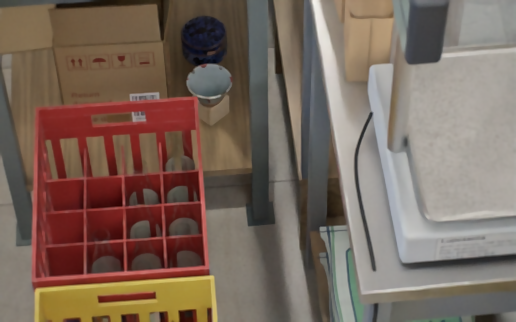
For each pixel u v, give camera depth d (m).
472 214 1.907
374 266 1.957
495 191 1.931
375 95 2.067
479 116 2.014
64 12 2.682
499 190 1.932
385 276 1.951
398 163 1.982
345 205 2.031
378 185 2.048
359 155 2.083
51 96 3.040
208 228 3.056
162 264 2.642
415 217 1.924
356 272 1.962
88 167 2.750
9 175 2.855
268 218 3.064
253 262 3.001
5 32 2.806
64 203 2.716
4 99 2.675
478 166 1.958
